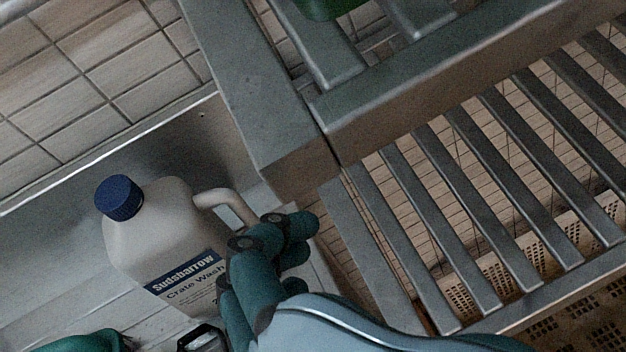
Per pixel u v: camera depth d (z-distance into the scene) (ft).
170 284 2.279
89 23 2.028
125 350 2.622
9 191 2.433
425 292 1.882
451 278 4.360
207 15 0.954
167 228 2.079
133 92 2.310
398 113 0.793
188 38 2.227
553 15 0.769
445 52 0.768
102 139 2.422
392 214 2.056
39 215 2.496
